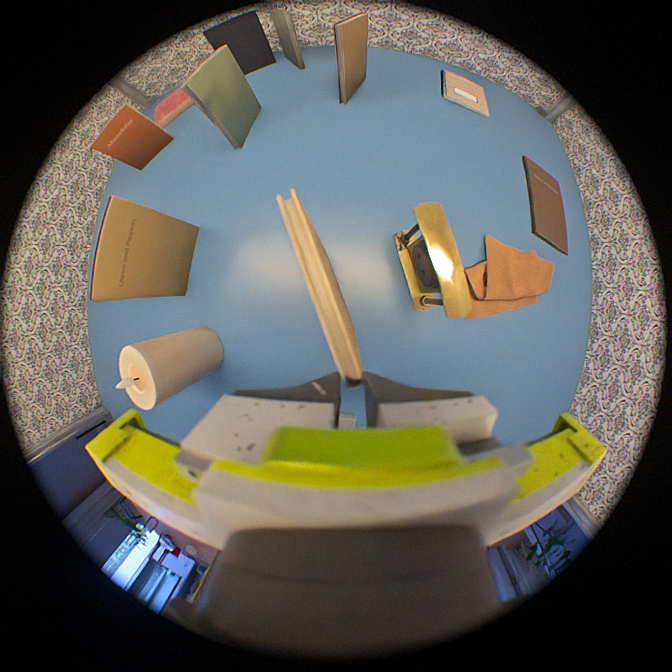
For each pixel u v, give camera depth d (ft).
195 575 7.061
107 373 1.159
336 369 0.993
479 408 0.181
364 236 0.901
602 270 0.634
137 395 0.557
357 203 0.879
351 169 0.853
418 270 0.743
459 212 0.845
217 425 0.168
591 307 0.804
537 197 0.724
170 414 1.126
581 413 0.777
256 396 0.238
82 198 0.679
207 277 0.973
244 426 0.172
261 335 0.995
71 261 0.796
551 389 0.927
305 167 0.864
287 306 0.967
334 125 0.811
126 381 0.491
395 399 0.230
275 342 0.995
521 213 0.799
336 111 0.791
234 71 0.406
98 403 1.192
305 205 0.895
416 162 0.820
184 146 0.857
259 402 0.212
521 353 0.916
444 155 0.796
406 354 0.962
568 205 0.714
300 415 0.193
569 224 0.743
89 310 1.096
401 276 0.915
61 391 0.713
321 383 0.309
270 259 0.942
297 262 0.936
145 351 0.551
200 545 2.414
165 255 0.757
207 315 1.001
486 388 0.959
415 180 0.838
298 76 0.734
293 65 0.704
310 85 0.752
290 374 1.012
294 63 0.679
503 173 0.768
